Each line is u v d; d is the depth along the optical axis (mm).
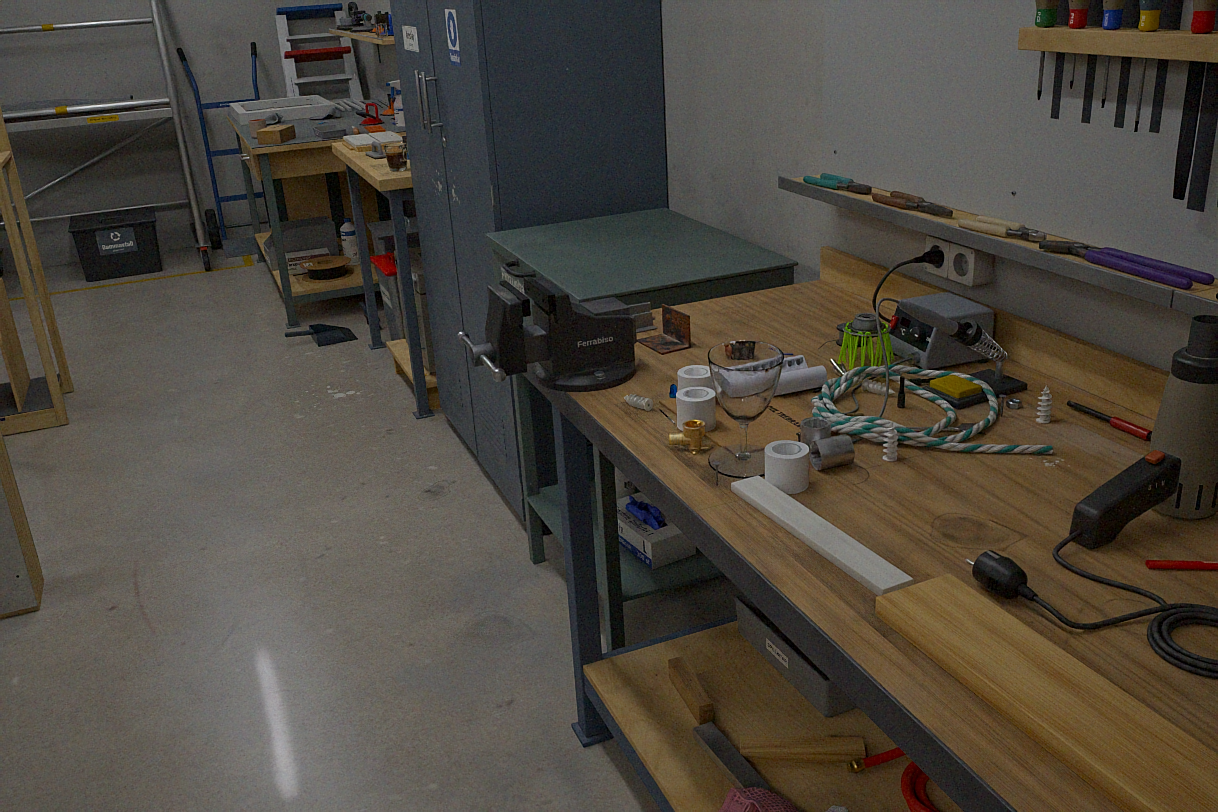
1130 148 1476
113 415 4278
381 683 2558
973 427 1508
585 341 1764
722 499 1382
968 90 1749
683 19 2688
